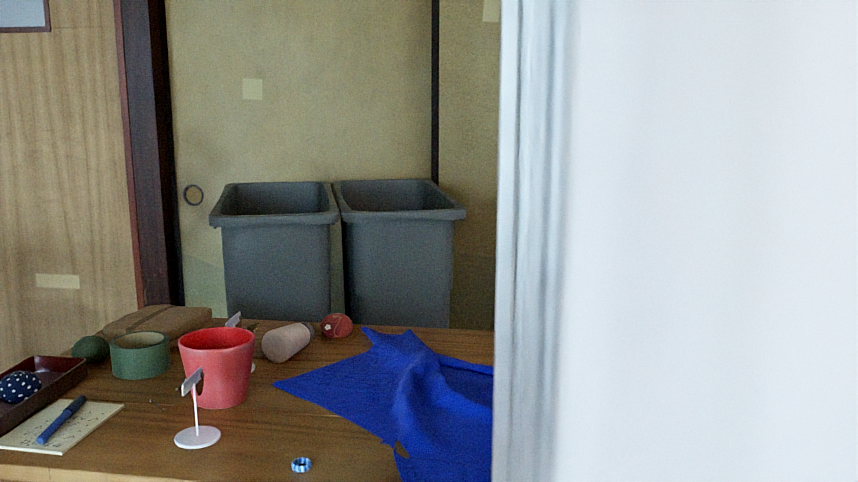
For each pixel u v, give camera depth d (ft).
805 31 2.161
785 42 2.174
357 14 7.165
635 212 2.330
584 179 2.327
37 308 8.132
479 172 7.221
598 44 2.238
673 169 2.289
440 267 5.733
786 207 2.273
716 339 2.385
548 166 1.598
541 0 1.514
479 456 3.203
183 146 7.668
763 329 2.360
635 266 2.366
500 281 2.292
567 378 2.471
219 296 7.970
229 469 3.102
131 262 7.868
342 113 7.386
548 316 1.668
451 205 5.898
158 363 4.044
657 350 2.415
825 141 2.219
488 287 7.451
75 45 7.445
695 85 2.230
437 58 7.041
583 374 2.461
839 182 2.239
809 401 2.392
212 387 3.593
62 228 7.889
